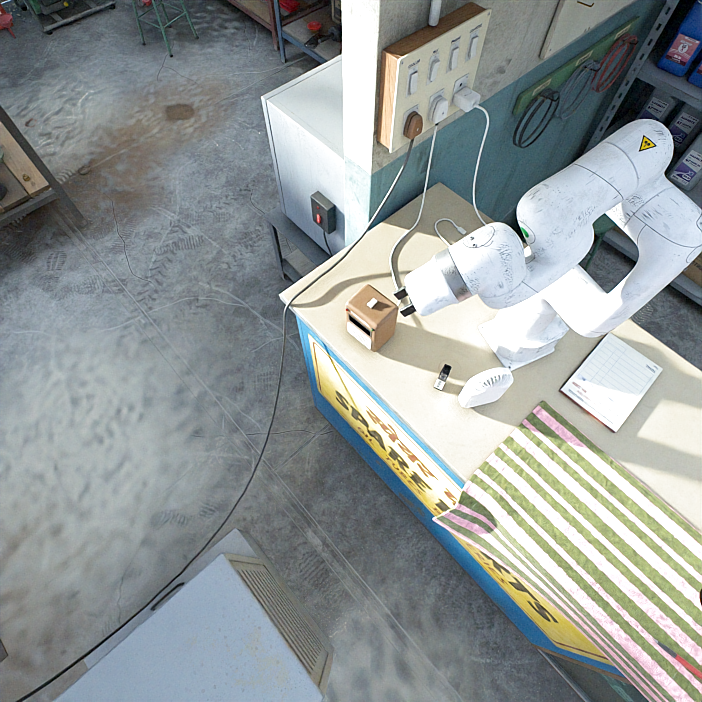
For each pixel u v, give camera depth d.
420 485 1.286
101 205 2.446
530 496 0.880
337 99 1.384
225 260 2.275
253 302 2.159
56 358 2.022
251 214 2.416
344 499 1.744
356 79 0.914
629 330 1.056
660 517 0.862
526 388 0.989
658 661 0.756
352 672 1.492
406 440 1.114
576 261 0.604
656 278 0.633
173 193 2.487
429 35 0.848
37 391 1.949
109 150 2.644
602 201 0.561
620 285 0.686
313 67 3.016
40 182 2.163
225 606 0.902
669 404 0.972
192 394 1.943
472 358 1.022
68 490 1.759
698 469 0.908
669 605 0.795
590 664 1.091
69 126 2.743
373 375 1.003
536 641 1.380
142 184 2.518
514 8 1.022
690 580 0.813
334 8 2.802
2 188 2.108
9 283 2.210
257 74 2.981
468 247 0.592
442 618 1.562
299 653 0.936
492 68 1.128
